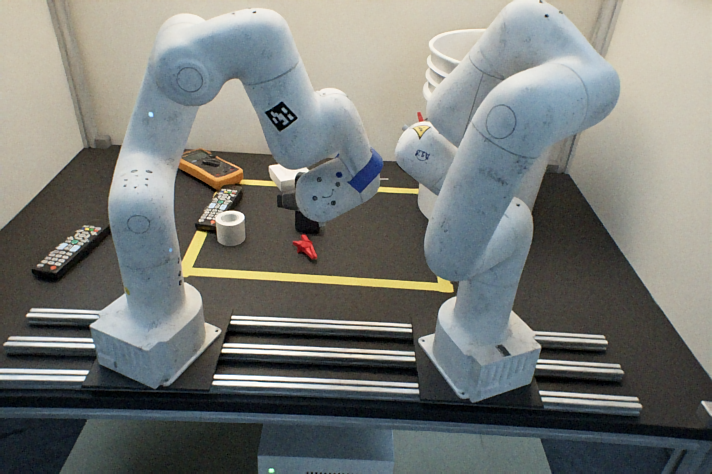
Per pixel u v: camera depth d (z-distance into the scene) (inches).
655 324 40.54
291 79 26.44
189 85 25.27
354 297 41.09
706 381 36.35
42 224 46.92
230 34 24.88
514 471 59.92
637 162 46.31
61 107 54.27
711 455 35.10
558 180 58.57
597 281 44.38
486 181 23.02
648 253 43.97
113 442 60.36
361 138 29.34
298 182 30.72
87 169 55.16
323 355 35.02
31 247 44.23
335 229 48.63
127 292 31.31
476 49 26.21
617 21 51.46
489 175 22.82
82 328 37.18
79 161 56.43
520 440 63.14
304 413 33.28
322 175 30.21
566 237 49.49
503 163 22.26
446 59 42.31
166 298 31.51
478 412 33.09
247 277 42.40
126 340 30.91
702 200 38.04
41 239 45.17
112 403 32.90
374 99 56.85
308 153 28.51
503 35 24.63
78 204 49.78
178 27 26.34
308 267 43.84
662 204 42.48
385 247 46.72
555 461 71.88
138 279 30.33
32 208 48.84
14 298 39.31
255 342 36.79
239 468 58.43
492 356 31.31
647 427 33.33
